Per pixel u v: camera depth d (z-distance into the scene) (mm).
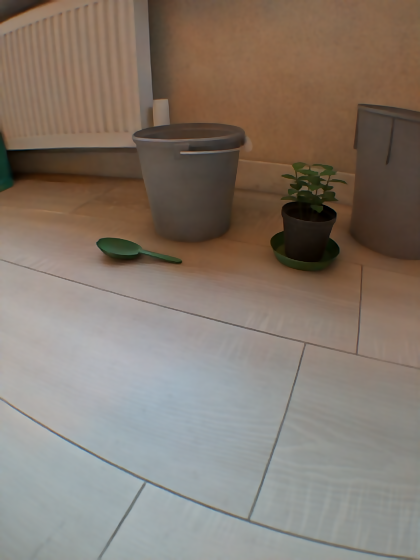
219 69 786
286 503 254
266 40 703
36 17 731
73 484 267
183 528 238
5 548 204
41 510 241
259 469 284
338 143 774
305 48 680
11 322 462
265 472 282
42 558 203
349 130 746
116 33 696
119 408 344
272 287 530
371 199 586
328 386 363
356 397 346
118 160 1041
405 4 529
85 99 832
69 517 239
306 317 467
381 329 438
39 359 401
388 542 210
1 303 502
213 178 588
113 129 846
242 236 683
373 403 337
